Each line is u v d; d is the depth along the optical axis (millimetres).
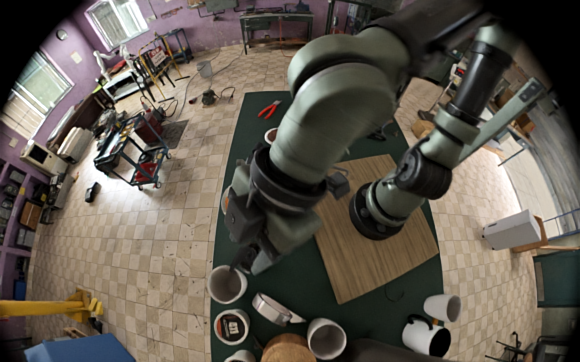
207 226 1305
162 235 1287
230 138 1568
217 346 374
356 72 53
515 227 816
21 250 907
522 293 1008
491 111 928
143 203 1380
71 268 1173
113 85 1880
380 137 539
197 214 1335
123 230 1304
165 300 1136
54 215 1397
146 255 1237
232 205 134
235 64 2161
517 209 1379
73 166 1672
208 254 1243
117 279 1168
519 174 1637
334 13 1672
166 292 1154
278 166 111
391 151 545
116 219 1339
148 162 1271
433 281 412
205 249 1254
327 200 467
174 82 2099
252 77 1964
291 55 2248
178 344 1040
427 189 229
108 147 895
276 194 114
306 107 71
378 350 265
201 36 2030
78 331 953
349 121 77
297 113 81
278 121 581
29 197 1145
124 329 1040
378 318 391
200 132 1617
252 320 396
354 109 70
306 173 108
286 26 2029
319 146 91
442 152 179
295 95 80
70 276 1144
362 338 374
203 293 1161
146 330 1055
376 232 394
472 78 88
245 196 143
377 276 407
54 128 1239
